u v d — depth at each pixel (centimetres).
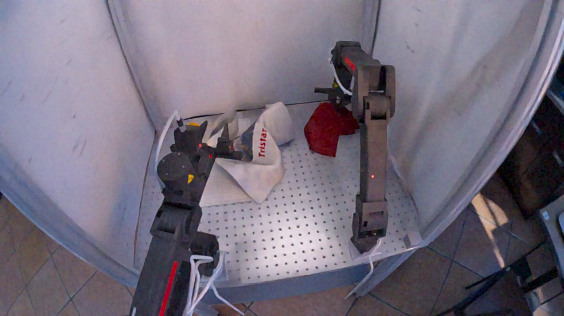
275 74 95.5
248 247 68.2
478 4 35.3
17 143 27.6
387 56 77.9
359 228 59.7
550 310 90.2
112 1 57.8
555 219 71.2
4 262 118.6
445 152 57.9
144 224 72.2
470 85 44.7
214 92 96.5
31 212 27.8
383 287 130.1
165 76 87.0
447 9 45.3
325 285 112.4
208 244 54.2
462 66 45.8
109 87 63.7
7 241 133.1
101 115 59.4
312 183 81.5
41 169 34.1
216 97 98.4
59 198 38.5
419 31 58.4
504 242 136.7
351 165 85.6
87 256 41.5
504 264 126.2
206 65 87.3
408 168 77.6
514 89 29.2
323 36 86.3
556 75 122.4
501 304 74.2
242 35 81.2
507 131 32.4
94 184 52.8
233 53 86.2
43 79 34.6
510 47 31.2
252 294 110.3
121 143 70.2
